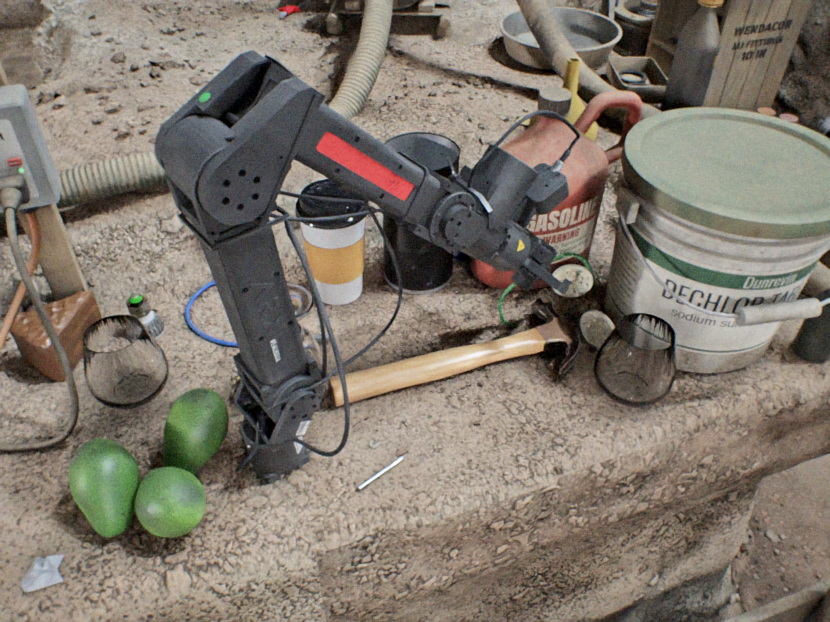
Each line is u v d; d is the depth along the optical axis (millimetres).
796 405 861
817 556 1622
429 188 657
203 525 716
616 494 838
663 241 782
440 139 928
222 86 529
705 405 839
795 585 1570
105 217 948
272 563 698
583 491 812
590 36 1461
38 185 754
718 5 1067
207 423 733
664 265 797
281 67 536
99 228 944
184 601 680
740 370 883
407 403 840
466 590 956
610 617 1206
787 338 928
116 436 798
